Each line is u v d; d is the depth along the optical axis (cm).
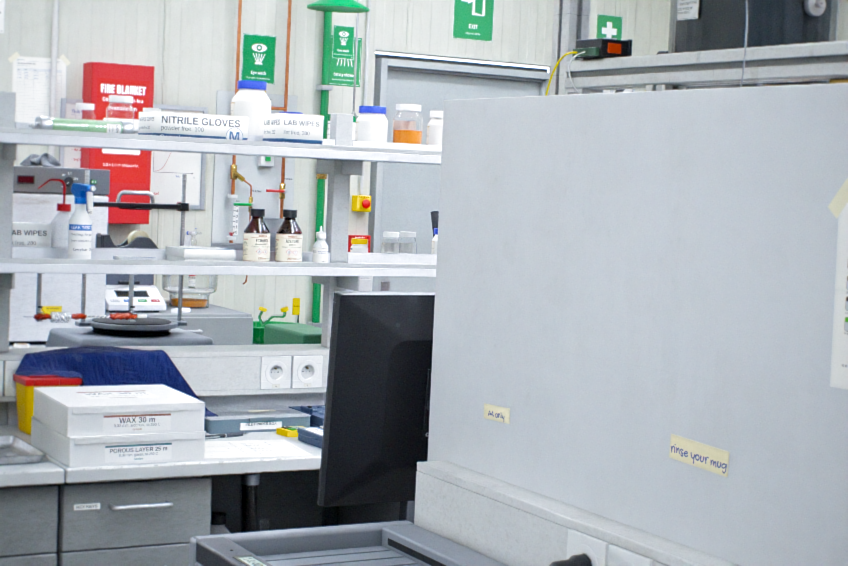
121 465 331.5
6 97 369.4
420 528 234.8
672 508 192.3
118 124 371.0
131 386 360.2
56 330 426.6
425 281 697.5
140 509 336.3
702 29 228.0
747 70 211.7
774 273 176.5
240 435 374.8
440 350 242.5
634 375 199.2
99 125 368.6
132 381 384.9
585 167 208.9
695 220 188.8
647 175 197.1
